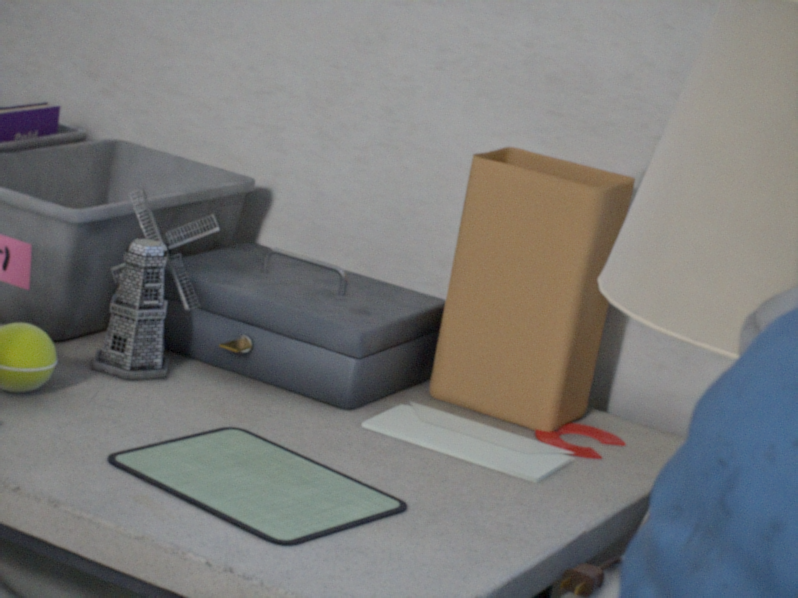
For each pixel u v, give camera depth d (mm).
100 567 1563
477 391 1899
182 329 1928
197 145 2187
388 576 1498
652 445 1888
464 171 2025
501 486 1720
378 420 1825
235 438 1728
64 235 1866
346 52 2070
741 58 1158
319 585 1463
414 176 2055
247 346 1880
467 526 1619
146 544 1501
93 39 2232
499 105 1992
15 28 2286
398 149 2059
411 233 2069
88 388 1804
